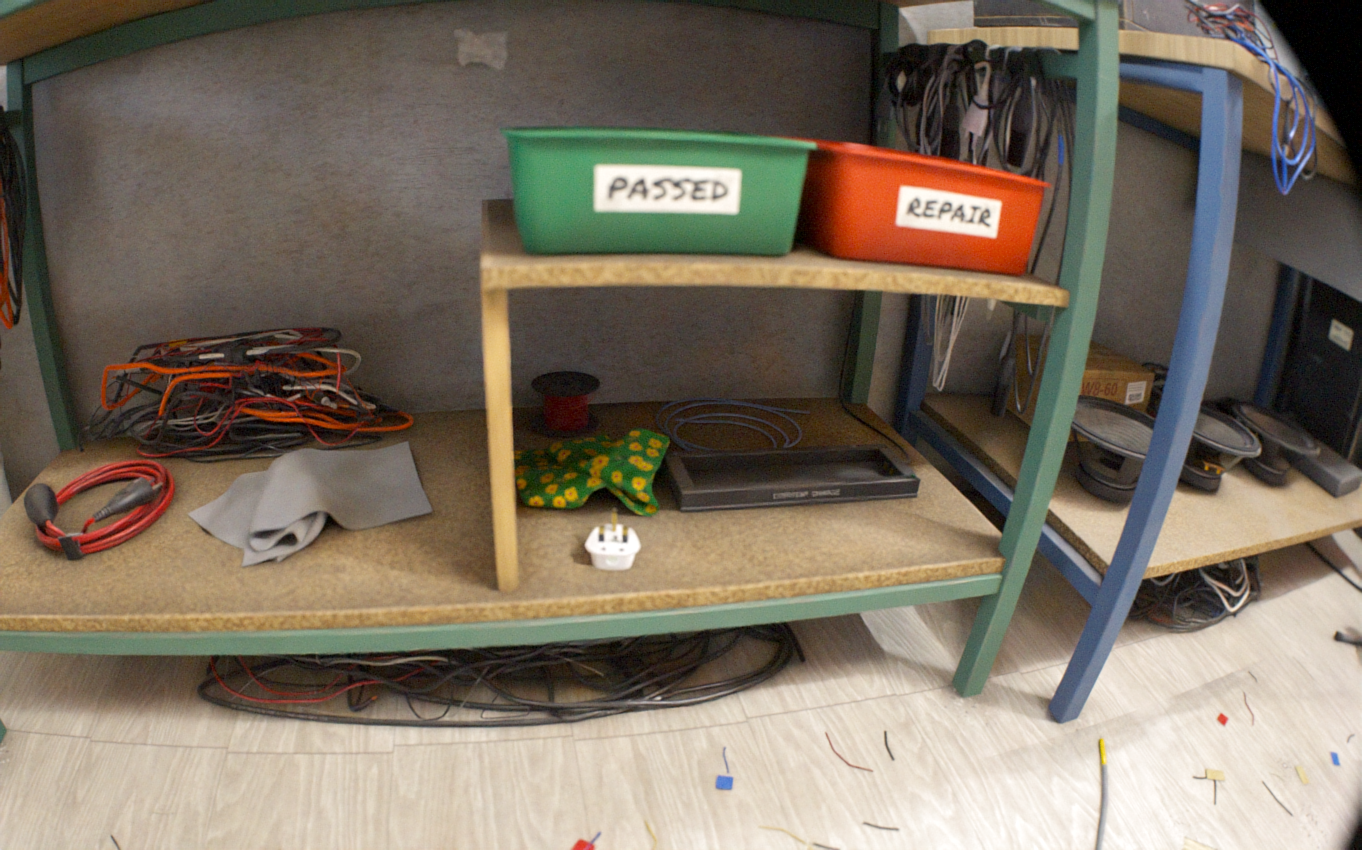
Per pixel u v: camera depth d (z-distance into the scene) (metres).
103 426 1.034
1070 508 0.831
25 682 0.808
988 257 0.597
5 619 0.625
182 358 0.866
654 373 1.113
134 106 0.809
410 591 0.696
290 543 0.748
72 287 0.919
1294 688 0.732
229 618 0.654
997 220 0.576
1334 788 0.547
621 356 1.094
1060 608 0.968
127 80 0.787
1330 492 0.868
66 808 0.643
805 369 1.137
